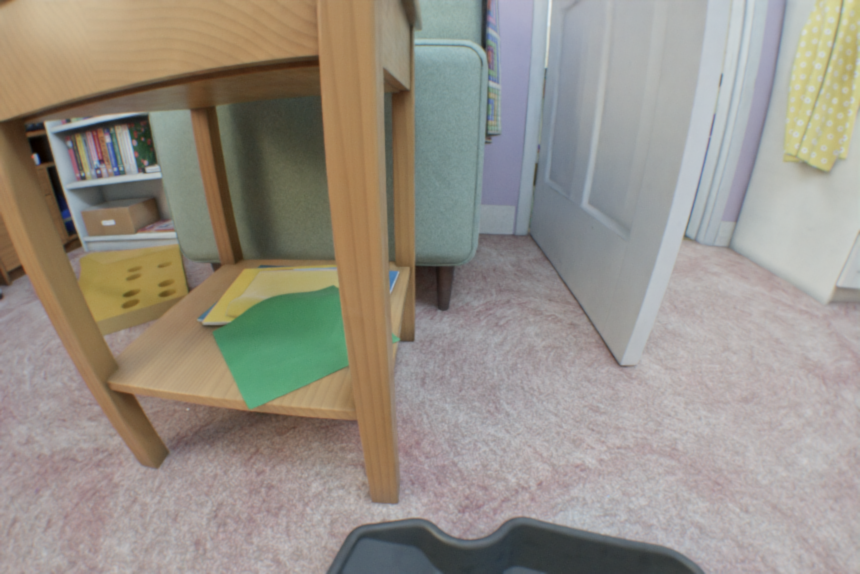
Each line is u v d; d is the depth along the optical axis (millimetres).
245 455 478
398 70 357
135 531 349
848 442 417
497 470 467
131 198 1356
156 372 381
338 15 179
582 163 851
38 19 172
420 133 619
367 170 225
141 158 1179
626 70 602
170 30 185
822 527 309
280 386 371
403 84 418
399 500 427
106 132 1091
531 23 1025
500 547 319
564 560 321
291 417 553
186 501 399
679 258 1197
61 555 296
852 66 661
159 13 179
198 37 189
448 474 464
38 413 493
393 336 459
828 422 465
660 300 578
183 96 313
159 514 376
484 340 753
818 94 756
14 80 193
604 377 635
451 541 313
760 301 894
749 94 1034
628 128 620
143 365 390
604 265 741
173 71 199
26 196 251
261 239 733
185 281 909
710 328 772
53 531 319
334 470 466
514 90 1139
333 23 181
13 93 198
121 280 917
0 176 228
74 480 394
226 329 463
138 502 385
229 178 671
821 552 281
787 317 805
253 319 473
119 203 1354
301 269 632
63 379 583
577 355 699
